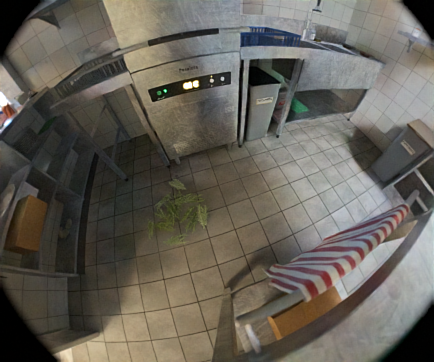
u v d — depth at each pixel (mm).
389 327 88
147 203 1190
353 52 1074
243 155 1433
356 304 125
